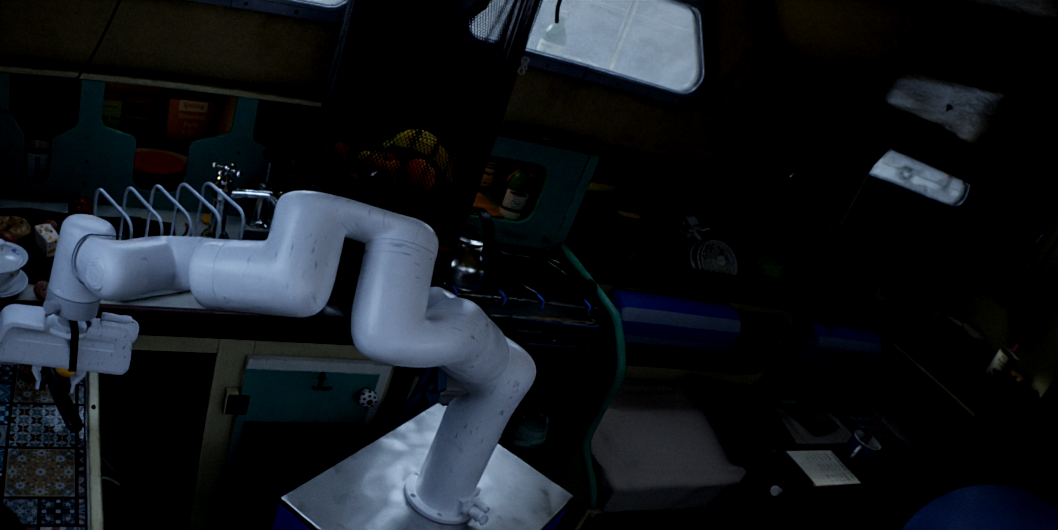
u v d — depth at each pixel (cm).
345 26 136.8
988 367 218.4
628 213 211.2
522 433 195.2
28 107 183.8
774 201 263.0
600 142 186.0
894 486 180.2
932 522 133.3
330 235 82.9
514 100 172.2
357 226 85.4
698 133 188.7
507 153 178.1
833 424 233.2
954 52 132.5
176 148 185.1
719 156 195.8
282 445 155.0
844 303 230.7
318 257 82.1
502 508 128.9
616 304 200.0
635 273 199.5
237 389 145.3
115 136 153.7
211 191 155.0
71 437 109.5
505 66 114.6
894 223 275.1
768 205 265.8
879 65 154.7
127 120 179.7
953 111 168.3
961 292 248.2
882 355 257.2
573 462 191.9
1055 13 92.4
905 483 183.1
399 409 158.8
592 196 237.7
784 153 197.8
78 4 135.5
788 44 166.3
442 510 123.0
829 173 198.8
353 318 87.0
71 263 96.4
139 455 216.2
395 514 122.0
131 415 216.2
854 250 281.2
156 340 134.6
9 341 102.0
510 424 188.0
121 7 137.9
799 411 232.5
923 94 162.7
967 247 244.9
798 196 264.2
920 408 244.5
